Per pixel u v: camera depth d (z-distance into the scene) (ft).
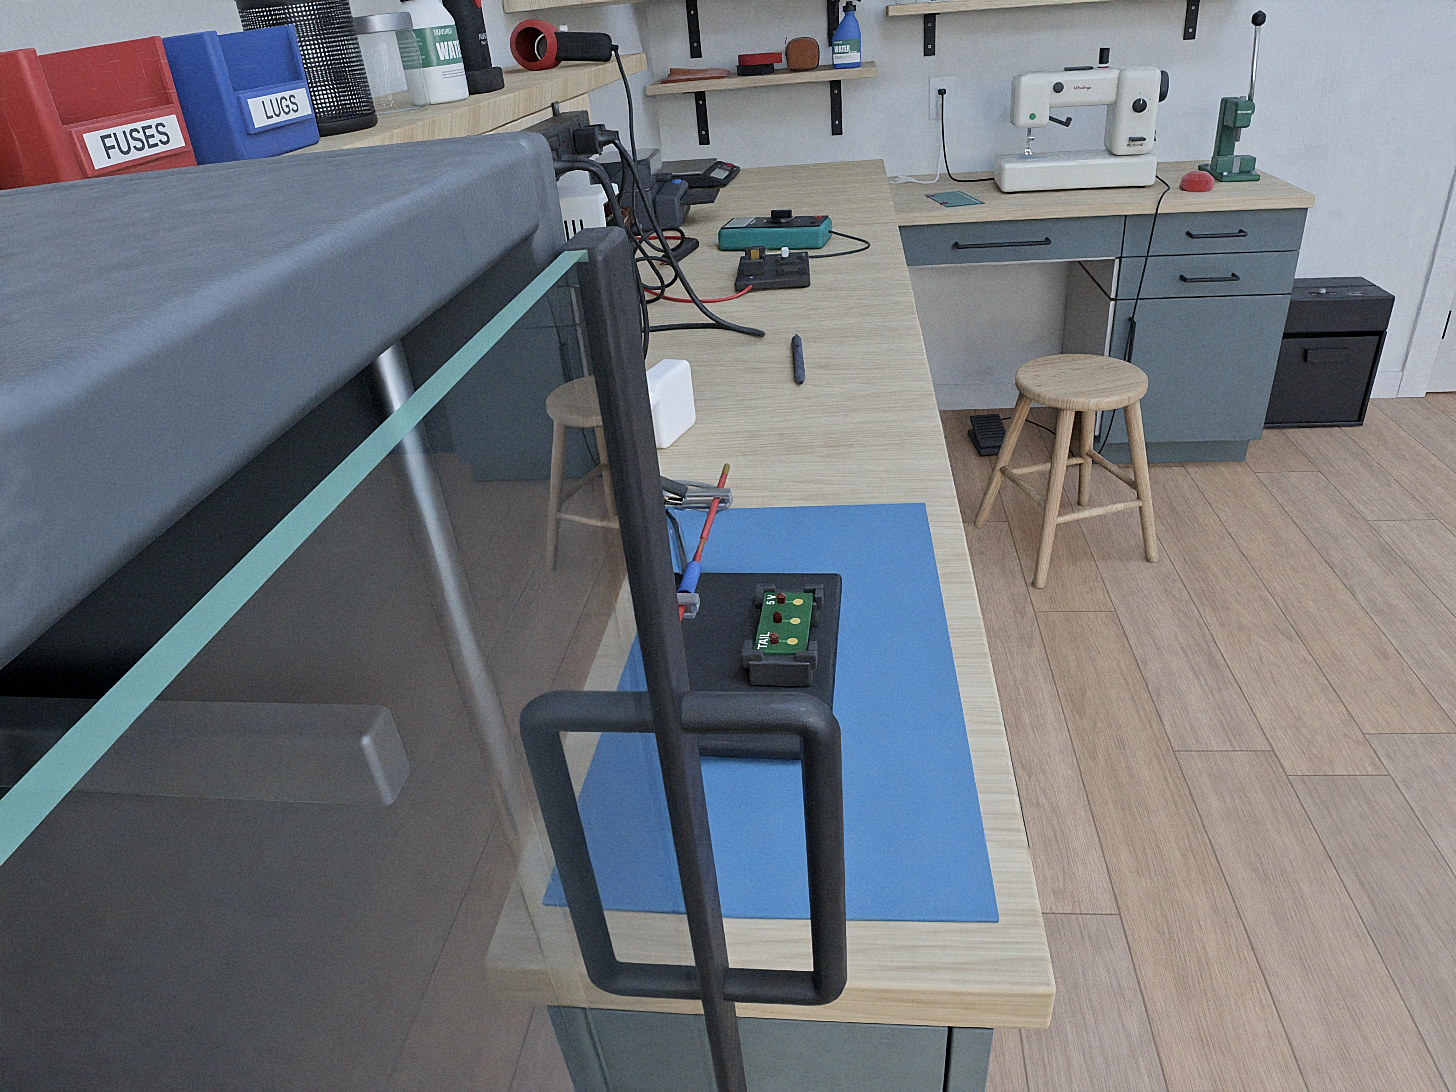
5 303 0.266
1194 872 4.742
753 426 2.890
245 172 0.500
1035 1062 3.977
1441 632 6.179
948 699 1.713
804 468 2.608
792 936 1.320
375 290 0.339
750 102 8.761
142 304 0.244
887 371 3.197
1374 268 8.862
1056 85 7.392
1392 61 7.924
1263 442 8.833
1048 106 7.505
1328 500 7.805
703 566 2.189
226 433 0.256
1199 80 8.211
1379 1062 3.795
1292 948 4.307
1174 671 6.111
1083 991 4.241
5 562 0.185
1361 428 8.916
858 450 2.678
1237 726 5.617
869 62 8.322
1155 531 7.626
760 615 1.877
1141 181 7.572
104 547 0.212
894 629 1.912
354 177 0.428
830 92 8.619
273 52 1.961
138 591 0.717
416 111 2.603
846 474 2.554
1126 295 7.655
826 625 1.868
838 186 6.260
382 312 0.344
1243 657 6.164
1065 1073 3.921
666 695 0.676
